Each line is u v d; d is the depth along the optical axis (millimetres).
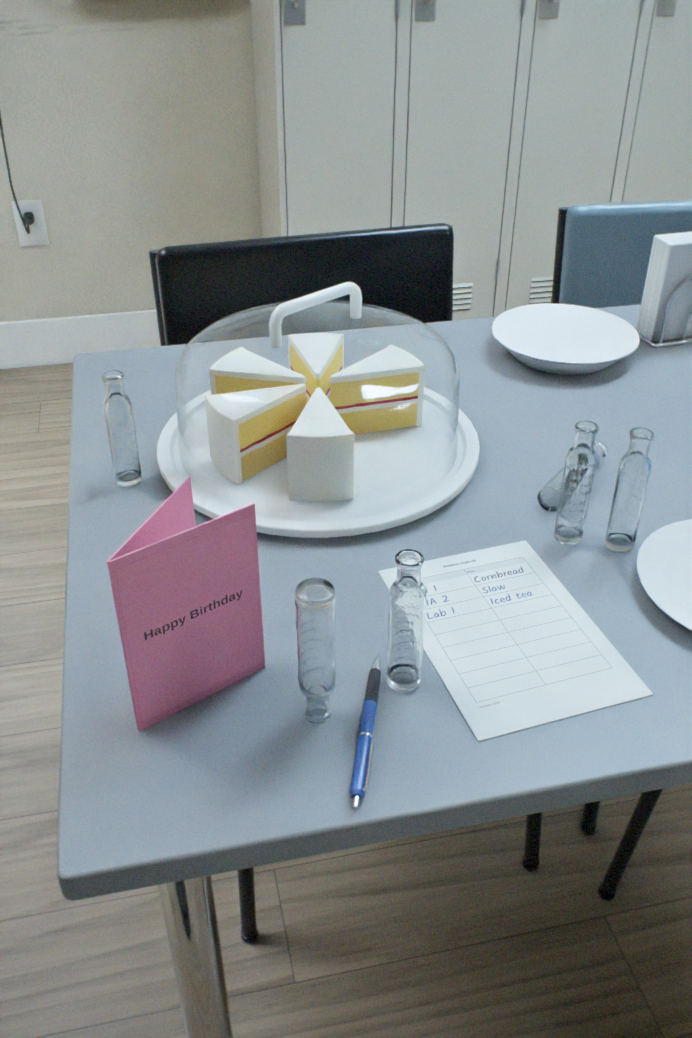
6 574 1986
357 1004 1240
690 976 1272
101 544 831
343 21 2131
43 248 2636
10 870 1402
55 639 1821
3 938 1313
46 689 1710
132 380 1094
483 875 1400
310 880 1392
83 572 798
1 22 2308
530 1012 1232
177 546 595
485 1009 1235
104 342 2815
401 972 1276
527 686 688
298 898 1367
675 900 1366
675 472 934
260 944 1308
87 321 2767
